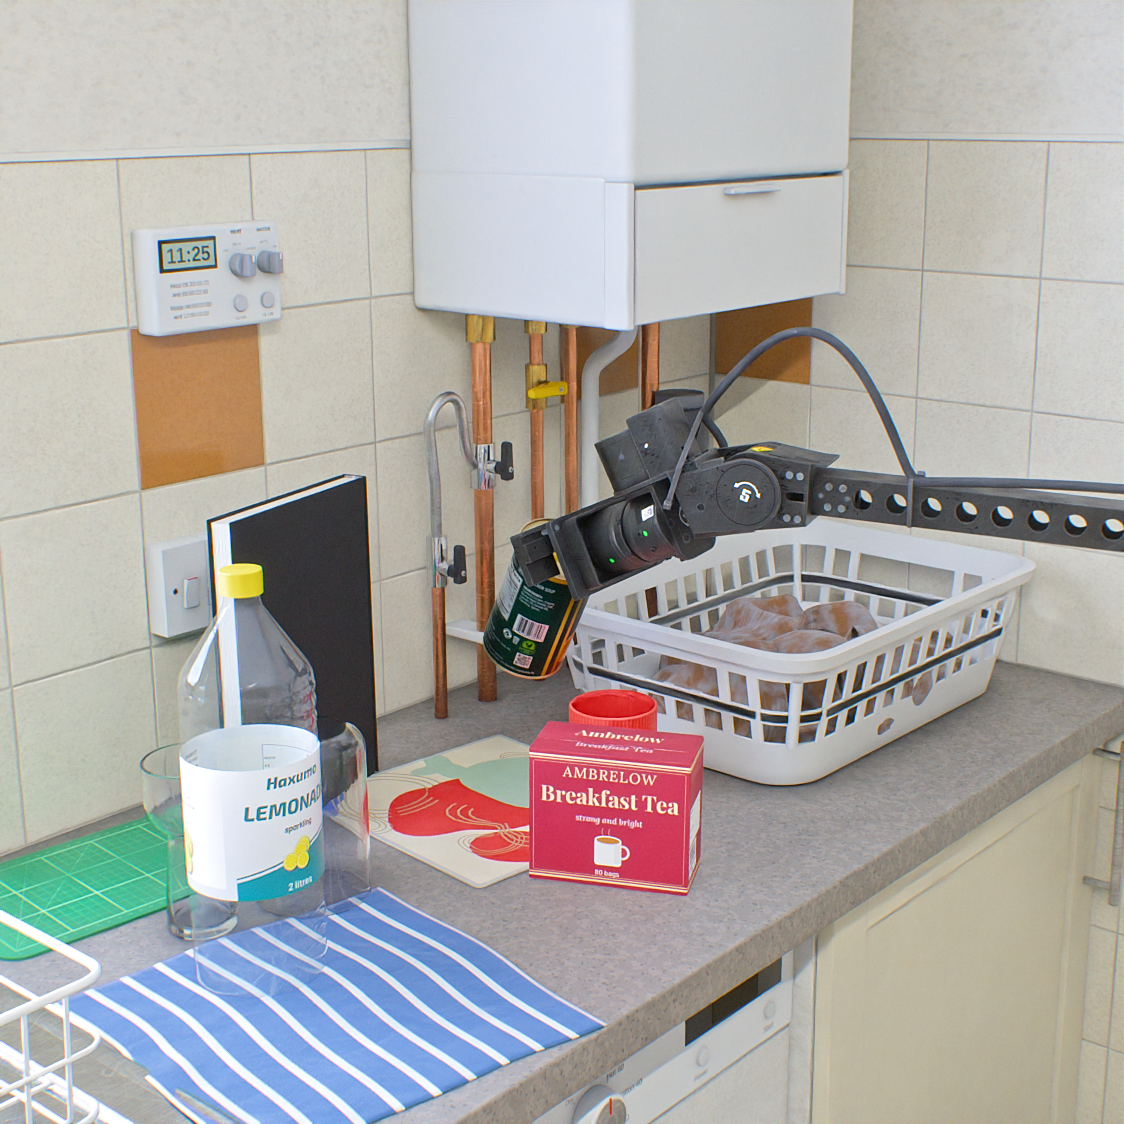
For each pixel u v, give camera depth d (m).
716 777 1.757
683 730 1.776
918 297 2.088
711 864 1.559
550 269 1.732
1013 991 1.972
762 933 1.439
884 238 2.102
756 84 1.778
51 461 1.559
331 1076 1.224
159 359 1.631
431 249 1.834
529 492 2.069
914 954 1.762
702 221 1.747
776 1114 1.661
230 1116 1.173
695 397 2.077
